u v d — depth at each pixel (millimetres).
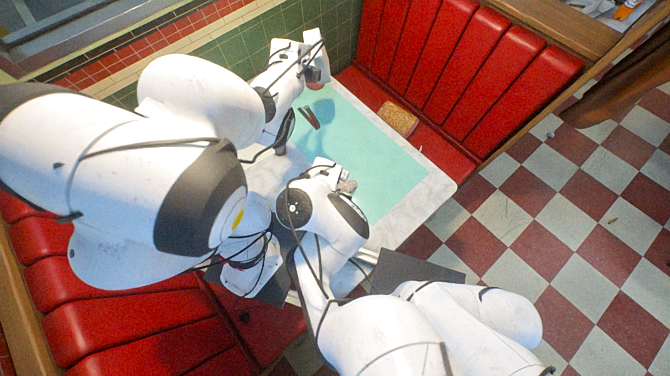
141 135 201
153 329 739
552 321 1463
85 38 731
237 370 909
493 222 1692
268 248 756
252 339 1048
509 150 1900
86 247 236
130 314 706
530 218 1698
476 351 343
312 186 420
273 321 1072
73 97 206
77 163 179
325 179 525
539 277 1555
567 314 1476
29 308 558
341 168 529
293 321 1071
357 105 1133
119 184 183
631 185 1776
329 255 424
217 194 205
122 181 183
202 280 1150
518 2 902
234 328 1090
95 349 575
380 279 807
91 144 183
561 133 1949
